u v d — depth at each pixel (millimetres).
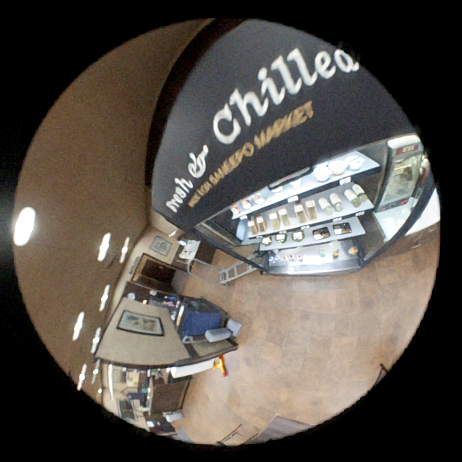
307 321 738
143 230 2985
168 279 5156
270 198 643
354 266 474
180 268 3720
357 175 198
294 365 422
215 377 734
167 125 117
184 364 496
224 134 131
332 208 473
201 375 848
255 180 204
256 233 963
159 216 2293
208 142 149
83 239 430
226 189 251
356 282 520
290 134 99
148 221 2951
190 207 365
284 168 157
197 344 910
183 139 146
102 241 818
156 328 901
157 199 366
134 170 828
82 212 342
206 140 145
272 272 1184
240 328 1289
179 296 1846
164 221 2499
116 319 580
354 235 423
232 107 86
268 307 1246
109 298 1512
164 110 380
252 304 1467
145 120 407
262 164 166
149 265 4578
